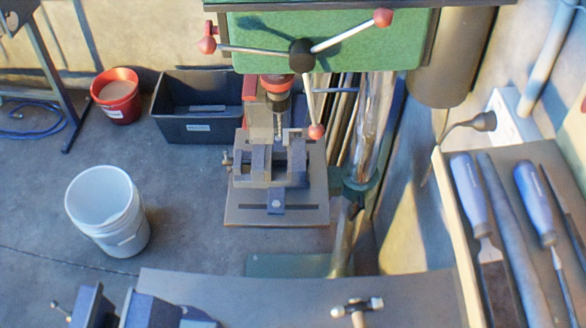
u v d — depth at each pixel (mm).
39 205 1800
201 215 1769
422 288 671
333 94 1855
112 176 1645
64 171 1996
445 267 777
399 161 1292
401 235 1183
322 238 1624
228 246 1624
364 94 774
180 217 1762
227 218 865
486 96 678
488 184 382
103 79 2326
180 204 1825
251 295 705
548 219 314
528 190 348
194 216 1766
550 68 460
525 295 265
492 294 273
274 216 862
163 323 554
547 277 279
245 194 919
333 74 1795
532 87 485
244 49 615
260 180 908
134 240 1542
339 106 1430
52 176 1964
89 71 2467
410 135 1179
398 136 1325
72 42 2346
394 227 1284
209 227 1712
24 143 2163
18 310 1303
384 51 656
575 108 382
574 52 419
